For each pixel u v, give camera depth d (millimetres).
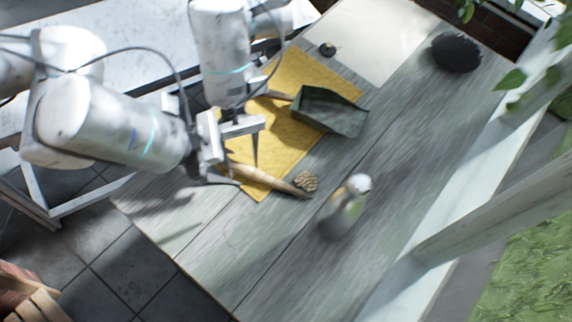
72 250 1622
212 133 646
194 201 872
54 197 1716
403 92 1082
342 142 986
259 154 937
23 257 1587
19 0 2215
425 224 1166
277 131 972
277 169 924
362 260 852
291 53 1097
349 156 969
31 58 543
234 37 675
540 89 1204
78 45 584
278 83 1043
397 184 949
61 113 474
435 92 1095
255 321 771
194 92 2058
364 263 850
